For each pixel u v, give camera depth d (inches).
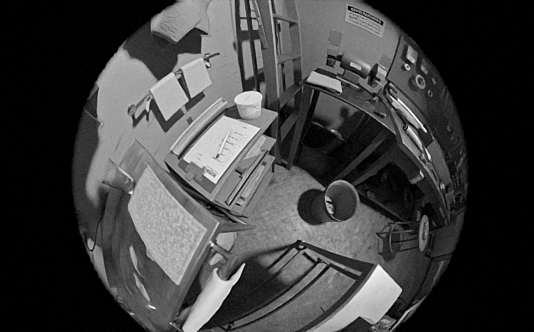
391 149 16.94
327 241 36.80
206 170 15.72
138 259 5.25
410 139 12.99
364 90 19.06
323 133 39.12
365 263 7.91
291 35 16.99
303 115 23.59
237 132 18.43
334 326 3.40
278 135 35.20
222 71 18.42
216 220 8.12
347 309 4.39
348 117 41.15
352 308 4.30
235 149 17.05
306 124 43.45
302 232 38.63
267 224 39.97
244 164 25.15
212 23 6.39
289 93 31.15
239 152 16.83
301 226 39.51
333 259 14.10
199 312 4.16
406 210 30.99
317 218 38.16
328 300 25.63
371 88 24.30
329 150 43.91
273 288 29.99
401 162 15.98
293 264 33.94
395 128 14.78
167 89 9.27
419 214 28.26
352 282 27.93
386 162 19.33
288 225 39.77
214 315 21.59
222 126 19.17
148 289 3.66
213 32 8.65
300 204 42.73
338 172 47.87
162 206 8.07
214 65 15.64
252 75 27.28
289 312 24.47
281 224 39.95
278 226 39.67
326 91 15.72
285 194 44.30
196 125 19.08
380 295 4.05
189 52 9.12
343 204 36.34
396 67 9.70
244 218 40.76
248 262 34.31
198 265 6.85
